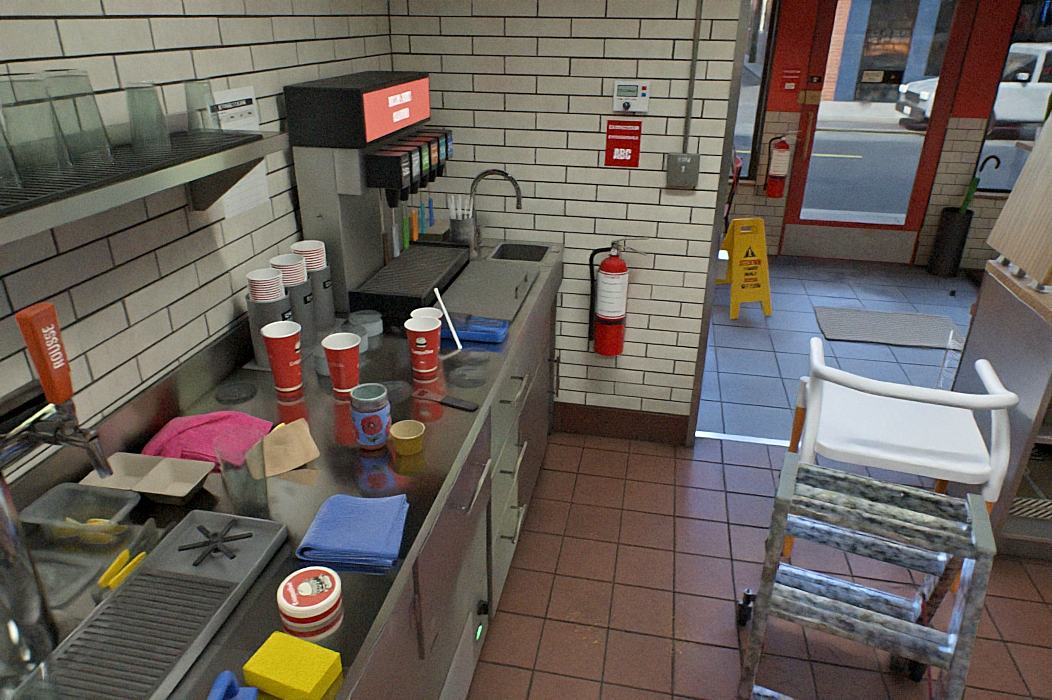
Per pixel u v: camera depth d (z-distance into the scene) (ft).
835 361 12.993
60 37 4.124
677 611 7.518
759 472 9.817
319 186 6.685
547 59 8.579
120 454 4.645
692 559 8.236
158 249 5.094
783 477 5.410
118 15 4.541
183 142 4.643
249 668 3.171
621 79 8.507
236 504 4.396
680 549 8.395
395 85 6.969
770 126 17.319
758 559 8.248
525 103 8.838
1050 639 7.230
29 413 3.144
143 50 4.767
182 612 3.491
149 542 4.075
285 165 6.678
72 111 4.246
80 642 3.317
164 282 5.181
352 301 7.123
